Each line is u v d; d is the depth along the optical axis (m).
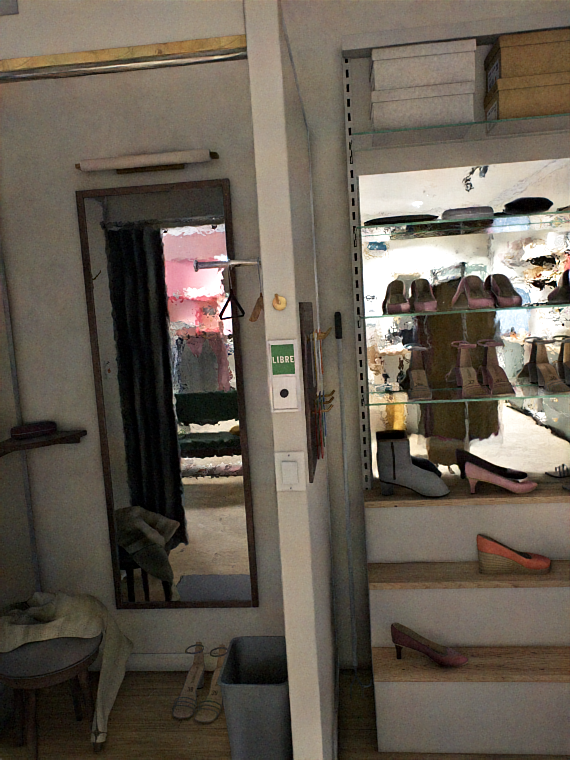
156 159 2.349
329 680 2.014
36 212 2.501
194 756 2.161
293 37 2.328
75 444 2.606
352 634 2.409
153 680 2.620
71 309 2.536
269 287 1.220
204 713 2.375
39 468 2.634
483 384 2.222
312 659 1.307
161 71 2.388
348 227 2.393
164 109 2.404
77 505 2.639
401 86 2.075
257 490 2.556
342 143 2.358
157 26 1.188
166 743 2.235
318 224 2.402
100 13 1.195
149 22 1.188
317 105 2.349
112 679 2.275
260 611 2.619
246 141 2.390
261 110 1.181
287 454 1.250
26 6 1.206
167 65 1.288
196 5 1.177
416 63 2.063
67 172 2.470
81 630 2.120
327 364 2.465
